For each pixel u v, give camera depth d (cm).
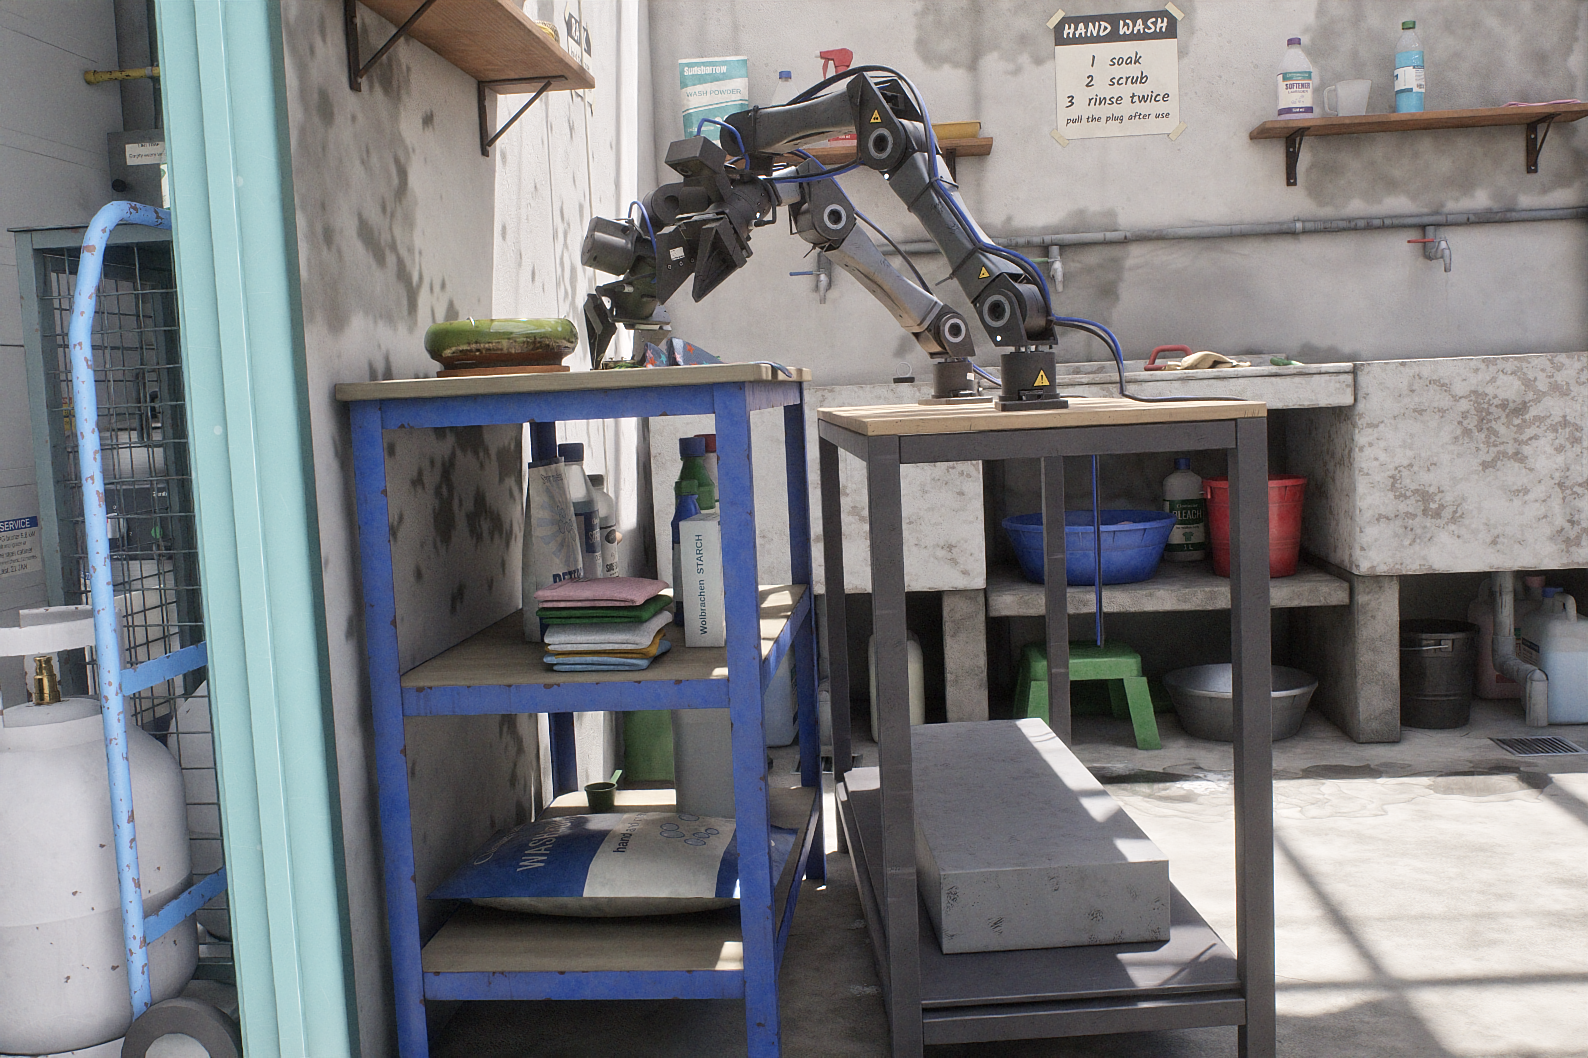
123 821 167.3
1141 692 319.3
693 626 184.6
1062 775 208.8
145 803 176.7
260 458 156.7
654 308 215.7
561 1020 193.5
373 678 167.4
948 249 173.8
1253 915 157.2
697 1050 182.8
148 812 177.0
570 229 280.2
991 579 344.7
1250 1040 158.5
